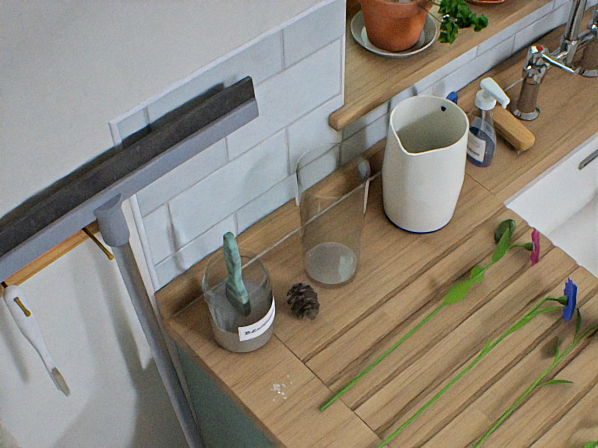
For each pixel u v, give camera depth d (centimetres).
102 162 100.3
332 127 127.1
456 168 126.3
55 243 97.5
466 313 131.2
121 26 88.1
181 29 94.4
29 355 114.6
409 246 136.6
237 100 104.6
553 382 123.5
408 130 132.6
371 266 134.6
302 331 128.8
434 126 132.0
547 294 132.6
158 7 89.8
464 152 125.7
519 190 148.2
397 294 132.2
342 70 120.7
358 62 131.3
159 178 109.5
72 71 87.7
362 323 129.6
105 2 84.4
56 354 118.8
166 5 90.4
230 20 98.7
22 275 100.6
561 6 151.8
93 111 93.7
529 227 139.4
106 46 88.6
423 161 122.3
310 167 132.1
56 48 84.1
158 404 148.3
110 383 133.4
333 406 122.9
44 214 94.7
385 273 134.0
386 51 132.0
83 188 96.4
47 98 87.8
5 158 89.2
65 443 135.5
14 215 95.8
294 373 125.4
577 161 156.0
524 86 145.9
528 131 144.6
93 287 114.9
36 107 87.6
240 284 118.4
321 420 121.8
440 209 132.3
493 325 129.7
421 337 128.5
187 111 101.1
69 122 92.3
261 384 124.4
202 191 117.6
